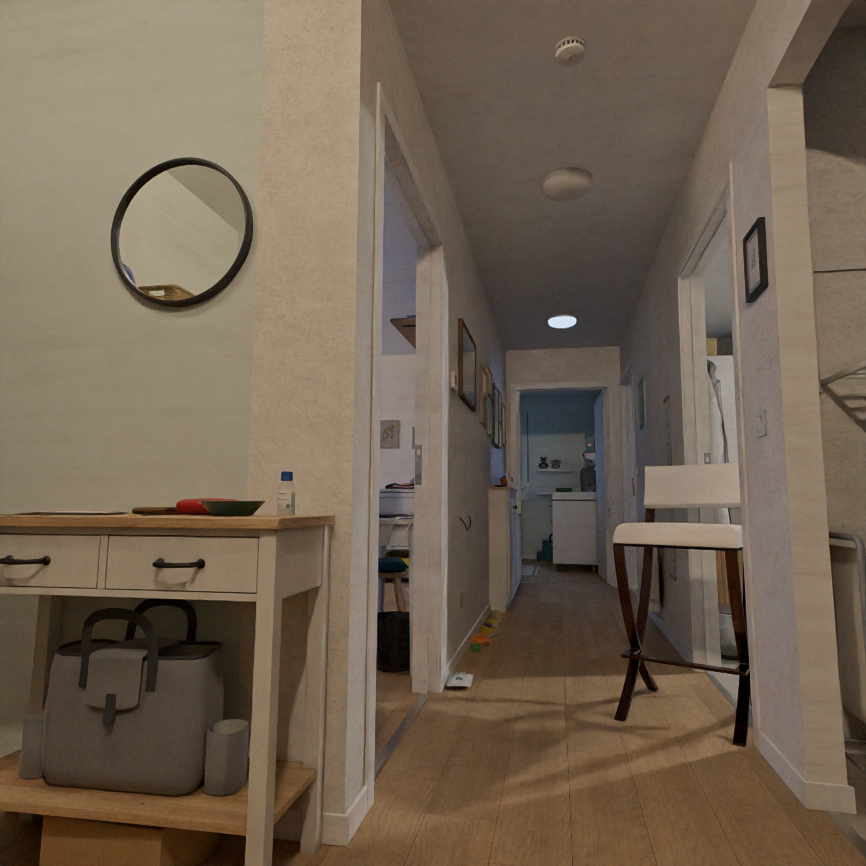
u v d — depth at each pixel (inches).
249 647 63.92
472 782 72.96
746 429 86.99
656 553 157.86
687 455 126.64
